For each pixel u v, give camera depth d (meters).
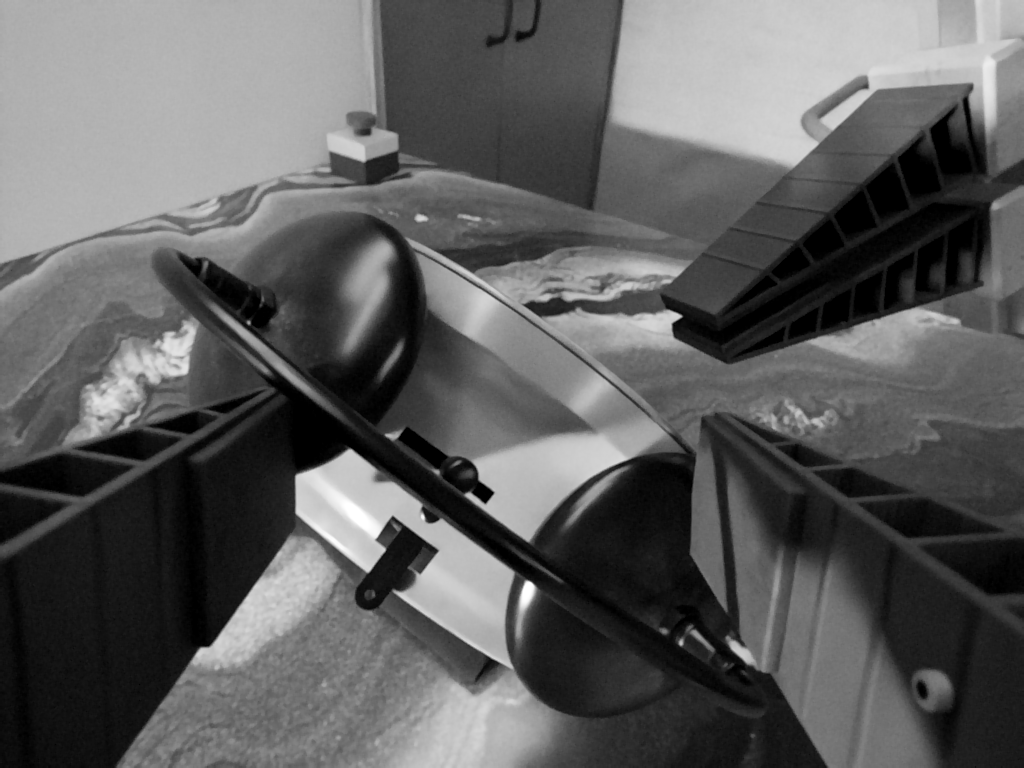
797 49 1.424
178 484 0.069
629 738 0.332
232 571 0.079
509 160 1.421
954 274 0.179
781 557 0.073
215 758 0.314
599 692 0.107
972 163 0.162
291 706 0.335
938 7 0.165
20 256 0.687
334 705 0.337
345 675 0.349
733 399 0.562
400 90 1.088
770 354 0.621
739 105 1.540
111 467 0.065
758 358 0.614
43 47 0.637
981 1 0.156
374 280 0.104
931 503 0.068
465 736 0.328
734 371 0.595
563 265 0.745
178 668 0.071
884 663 0.057
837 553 0.065
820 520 0.069
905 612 0.054
